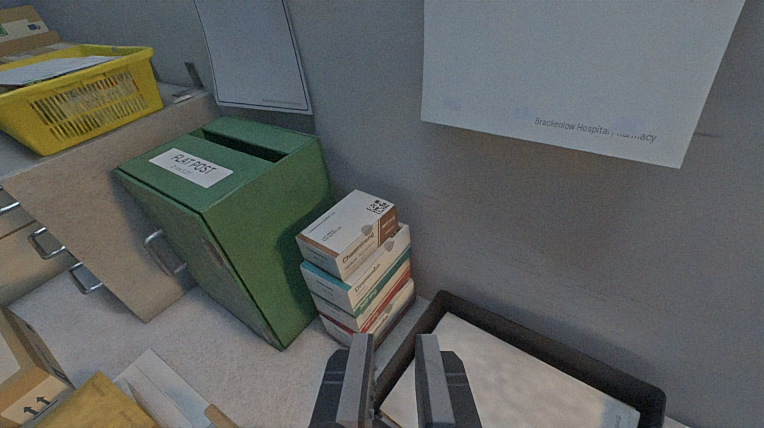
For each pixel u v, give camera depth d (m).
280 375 0.529
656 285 0.334
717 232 0.275
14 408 0.489
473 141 0.361
